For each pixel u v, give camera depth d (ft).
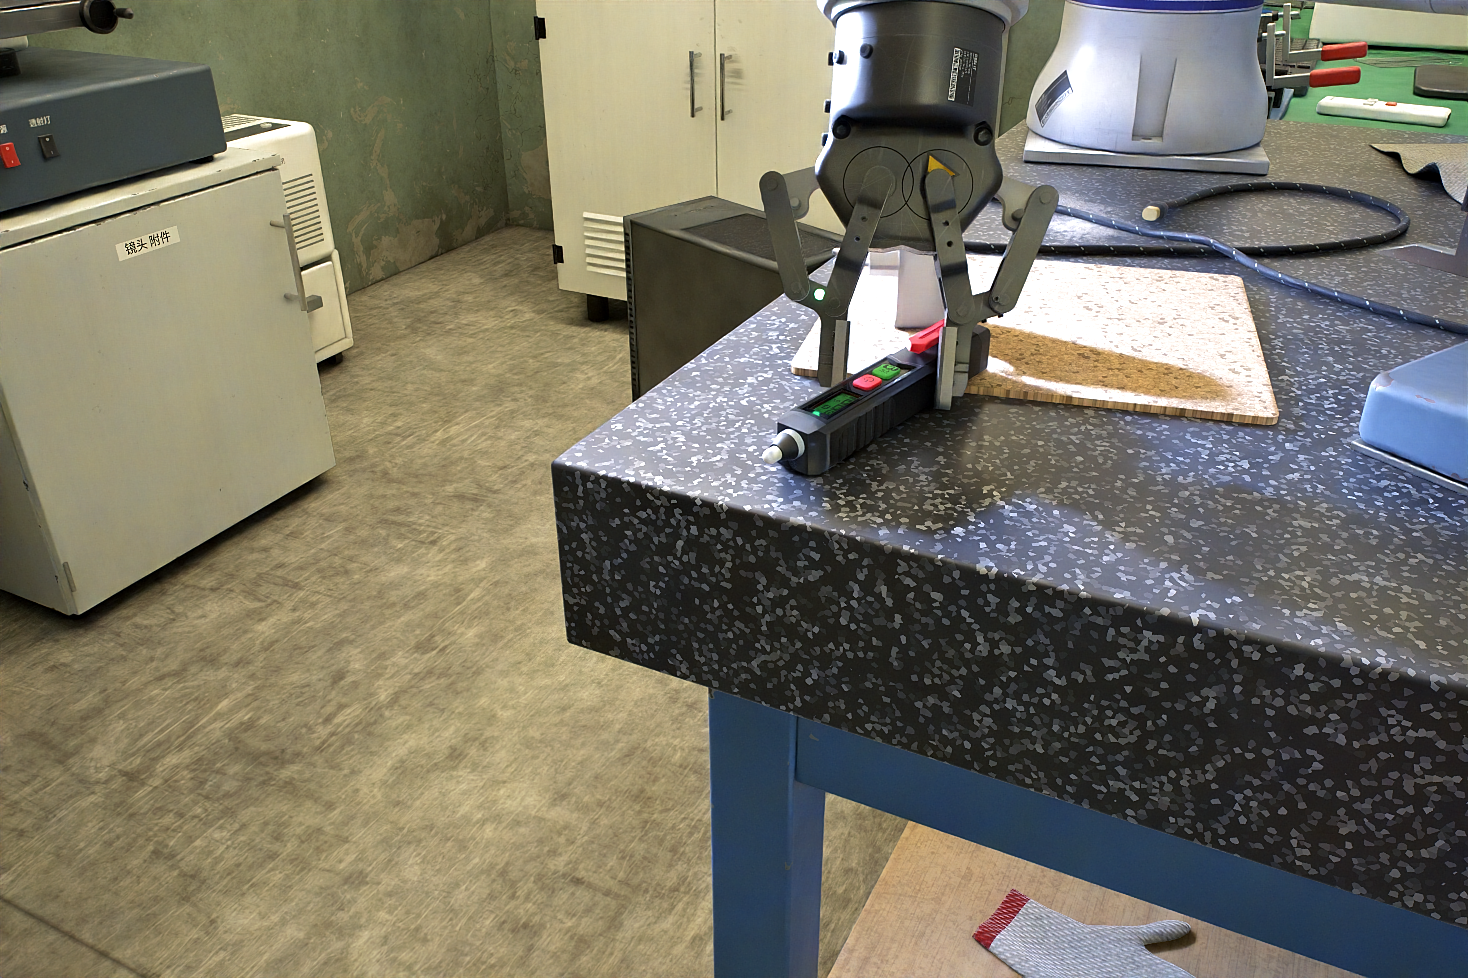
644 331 7.323
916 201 1.750
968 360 1.779
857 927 3.334
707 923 4.419
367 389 8.698
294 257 6.557
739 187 8.524
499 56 11.517
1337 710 1.331
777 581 1.622
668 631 1.761
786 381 1.967
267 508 7.166
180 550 6.466
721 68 8.035
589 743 5.297
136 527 6.180
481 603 6.267
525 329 9.735
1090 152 3.204
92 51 7.901
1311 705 1.343
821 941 4.344
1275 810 1.424
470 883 4.594
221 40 8.767
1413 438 1.647
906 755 1.882
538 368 9.022
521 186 12.076
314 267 8.607
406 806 4.960
